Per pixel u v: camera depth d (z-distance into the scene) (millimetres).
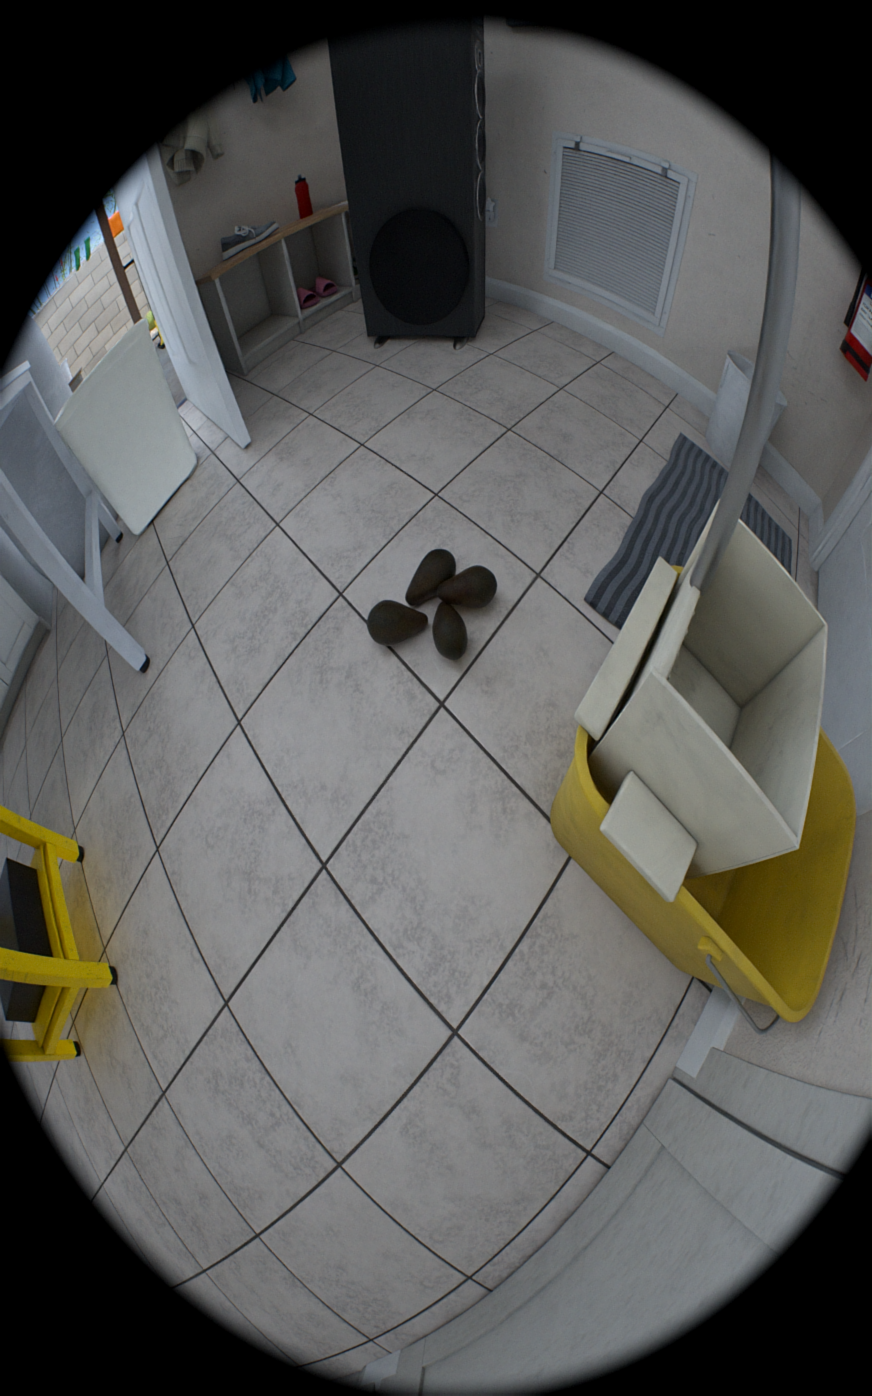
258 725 634
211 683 669
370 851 559
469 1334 202
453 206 696
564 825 464
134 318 1542
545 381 987
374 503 805
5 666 599
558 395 956
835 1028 176
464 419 909
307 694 651
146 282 629
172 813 579
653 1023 447
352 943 512
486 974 495
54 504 596
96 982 388
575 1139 393
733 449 818
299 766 607
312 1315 227
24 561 665
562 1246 285
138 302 2267
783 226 52
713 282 642
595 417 918
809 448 702
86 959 453
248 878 543
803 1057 201
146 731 639
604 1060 436
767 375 116
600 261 875
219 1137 374
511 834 562
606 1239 248
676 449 867
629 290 884
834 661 527
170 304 607
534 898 529
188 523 856
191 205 592
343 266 1220
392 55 264
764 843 200
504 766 597
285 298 1149
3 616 542
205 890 533
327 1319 228
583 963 491
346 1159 389
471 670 654
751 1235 96
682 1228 176
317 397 1013
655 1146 318
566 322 1154
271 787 595
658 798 290
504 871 544
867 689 374
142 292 2225
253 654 686
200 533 832
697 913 266
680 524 765
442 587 650
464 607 698
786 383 651
